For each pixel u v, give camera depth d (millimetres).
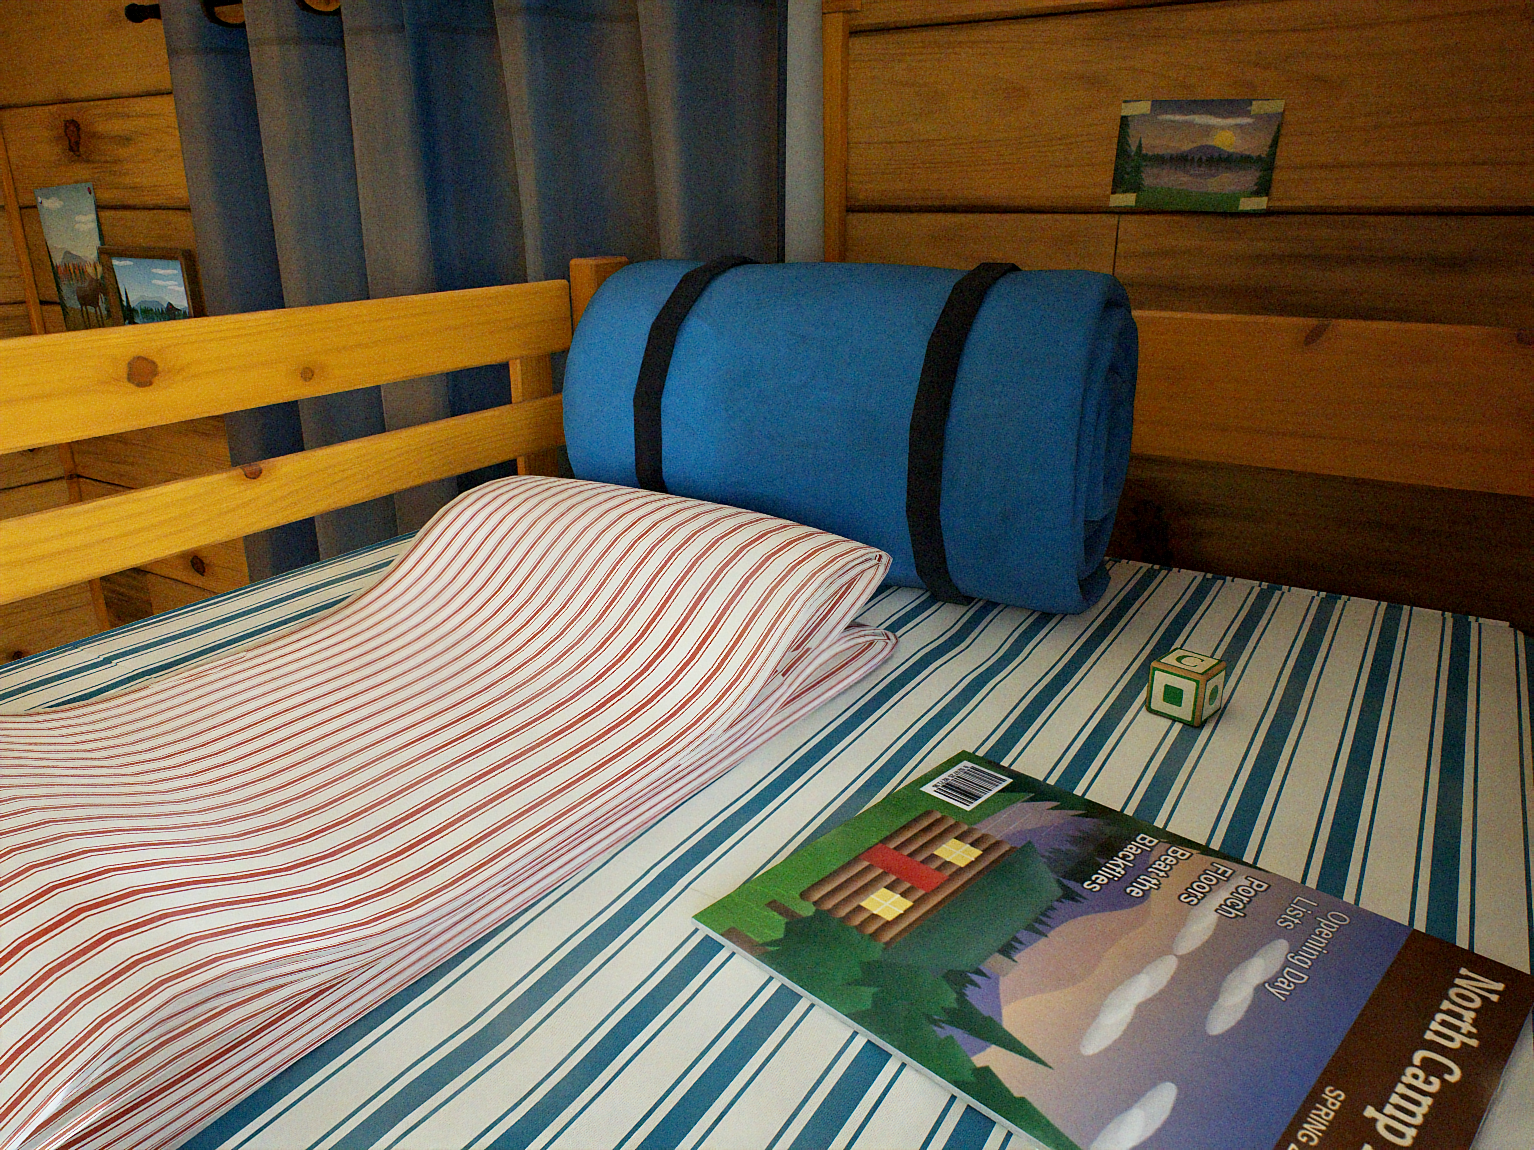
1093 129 1047
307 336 990
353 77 1359
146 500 891
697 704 614
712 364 822
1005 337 733
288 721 604
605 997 444
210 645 786
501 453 1221
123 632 810
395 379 1082
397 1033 423
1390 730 649
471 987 448
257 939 401
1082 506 736
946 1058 401
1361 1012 422
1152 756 621
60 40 1898
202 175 1565
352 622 741
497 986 449
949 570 793
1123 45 1013
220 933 398
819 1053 411
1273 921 474
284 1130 379
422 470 1129
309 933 417
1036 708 679
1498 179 894
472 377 1463
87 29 1848
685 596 674
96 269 2037
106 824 460
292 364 982
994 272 793
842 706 686
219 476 943
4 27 1978
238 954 388
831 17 1135
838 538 726
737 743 613
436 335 1114
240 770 552
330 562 958
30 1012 358
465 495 842
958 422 733
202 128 1544
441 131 1345
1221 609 838
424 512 1538
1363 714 669
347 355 1029
